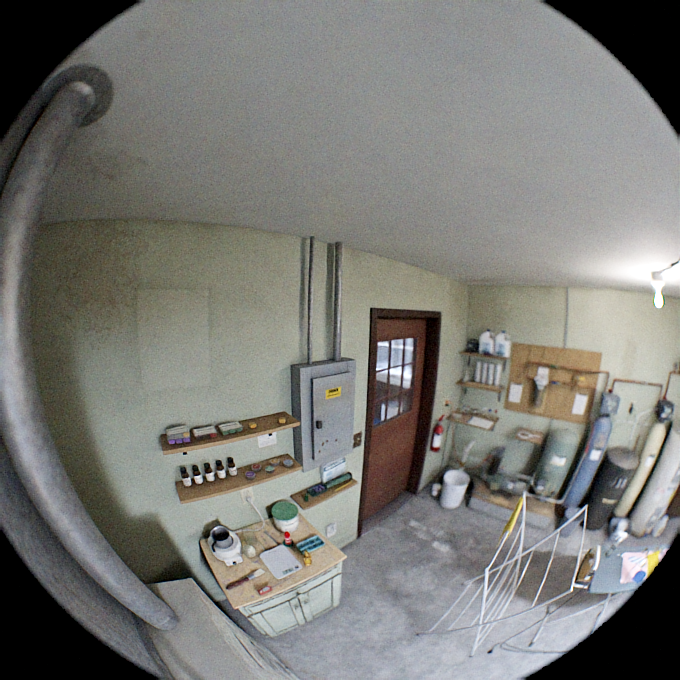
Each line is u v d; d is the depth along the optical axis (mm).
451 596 926
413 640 575
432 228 936
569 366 1698
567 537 1007
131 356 700
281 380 1160
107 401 625
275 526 1067
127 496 629
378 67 198
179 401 839
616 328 1310
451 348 2416
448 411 2573
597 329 1494
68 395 498
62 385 480
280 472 1028
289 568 765
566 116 156
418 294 1888
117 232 601
